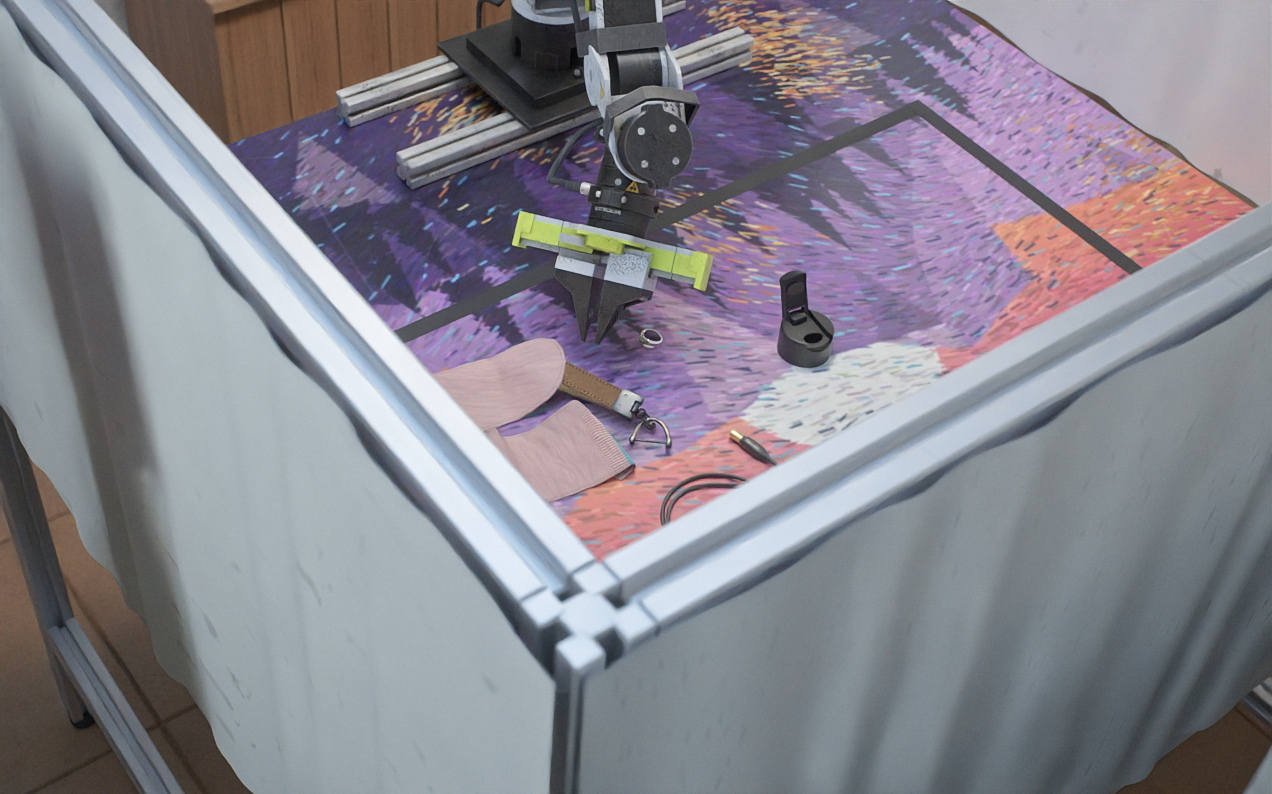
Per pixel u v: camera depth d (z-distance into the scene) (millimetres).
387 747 859
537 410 1520
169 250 840
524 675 653
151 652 2227
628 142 1439
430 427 729
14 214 1100
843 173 1806
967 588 813
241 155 1754
